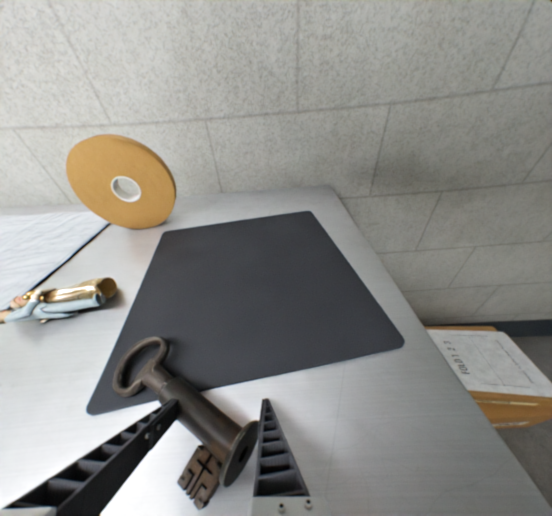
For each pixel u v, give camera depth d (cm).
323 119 47.6
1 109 45.5
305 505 7.1
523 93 46.7
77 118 46.4
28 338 24.4
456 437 15.4
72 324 25.4
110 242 39.7
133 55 40.6
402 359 19.7
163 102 44.8
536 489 13.6
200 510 13.5
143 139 49.0
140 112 45.8
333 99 45.4
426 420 16.2
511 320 102.1
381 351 20.2
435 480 13.9
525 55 43.0
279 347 21.1
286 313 24.2
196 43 39.7
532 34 41.2
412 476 14.1
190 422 14.8
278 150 51.4
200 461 14.2
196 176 54.6
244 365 19.9
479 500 13.3
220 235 38.2
